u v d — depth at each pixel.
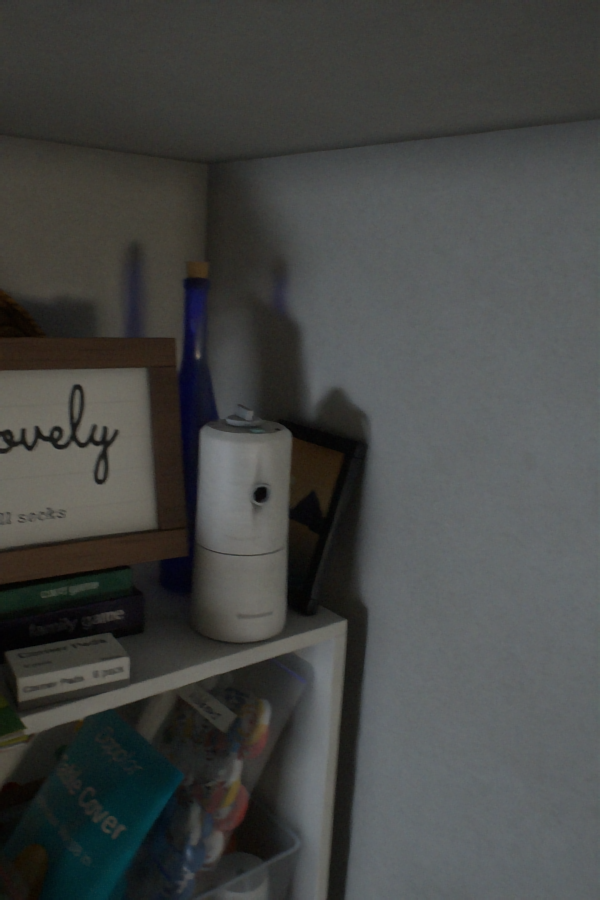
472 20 0.388
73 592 0.726
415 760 0.818
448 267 0.727
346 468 0.827
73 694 0.650
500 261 0.683
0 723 0.603
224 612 0.757
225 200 0.991
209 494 0.746
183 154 0.932
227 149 0.871
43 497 0.719
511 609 0.707
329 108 0.619
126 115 0.698
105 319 0.972
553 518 0.665
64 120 0.742
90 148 0.919
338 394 0.860
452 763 0.779
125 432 0.759
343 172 0.823
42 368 0.709
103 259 0.955
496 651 0.724
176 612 0.823
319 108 0.621
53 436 0.724
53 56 0.504
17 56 0.509
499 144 0.673
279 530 0.760
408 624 0.809
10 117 0.742
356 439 0.844
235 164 0.968
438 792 0.797
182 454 0.780
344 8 0.380
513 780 0.722
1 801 0.910
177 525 0.778
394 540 0.813
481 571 0.729
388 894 0.870
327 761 0.853
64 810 0.820
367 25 0.405
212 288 1.031
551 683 0.681
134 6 0.395
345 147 0.811
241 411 0.765
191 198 1.011
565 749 0.676
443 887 0.804
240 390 1.003
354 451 0.824
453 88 0.530
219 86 0.563
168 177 0.986
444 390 0.744
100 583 0.739
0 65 0.536
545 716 0.689
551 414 0.657
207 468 0.744
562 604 0.666
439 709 0.786
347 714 0.897
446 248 0.727
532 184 0.652
